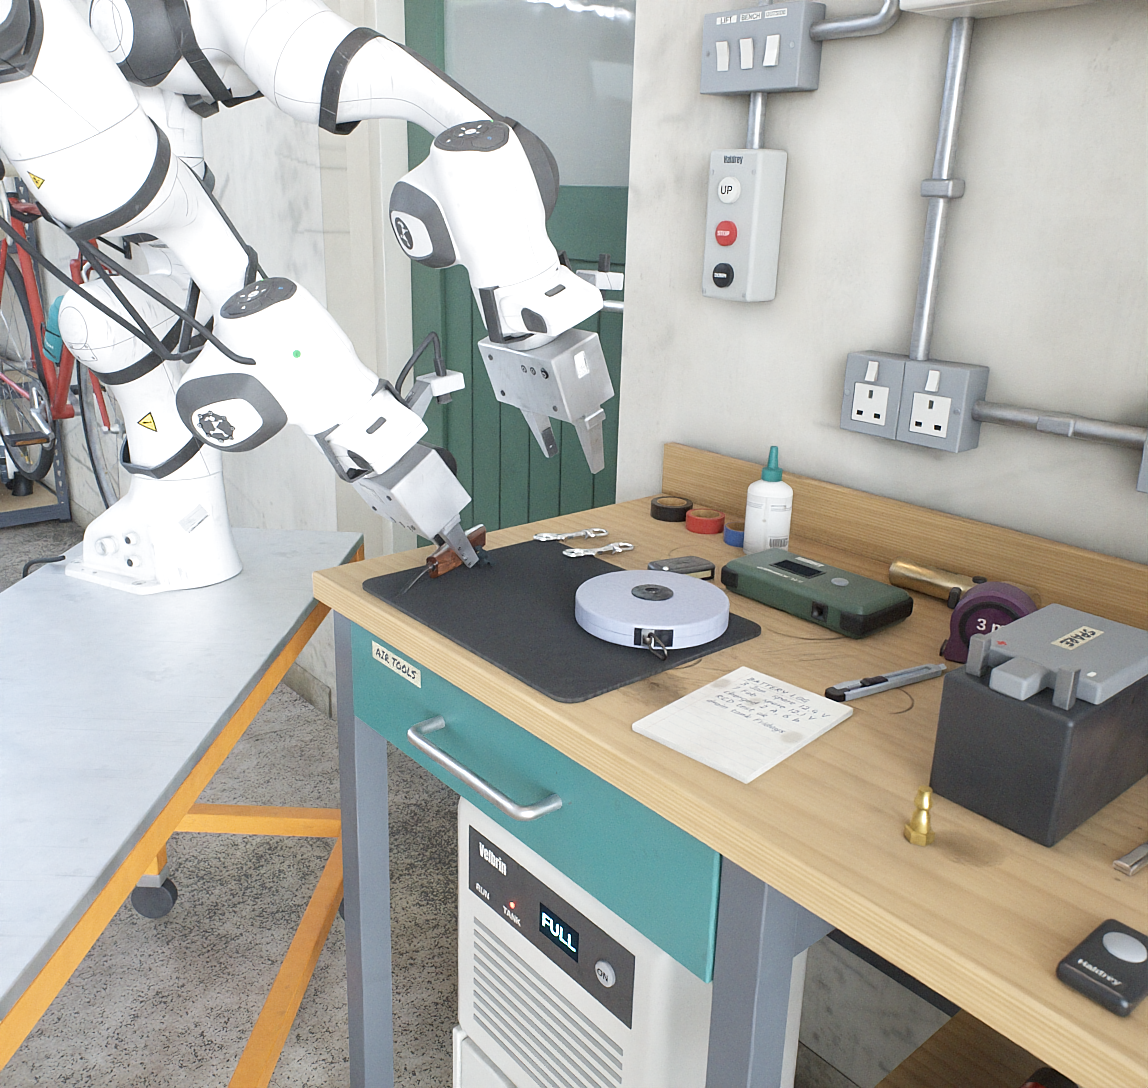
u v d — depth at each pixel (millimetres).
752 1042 740
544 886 1042
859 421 1166
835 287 1209
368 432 966
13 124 801
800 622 1011
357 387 972
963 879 636
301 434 2329
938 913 605
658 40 1348
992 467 1102
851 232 1182
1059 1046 535
